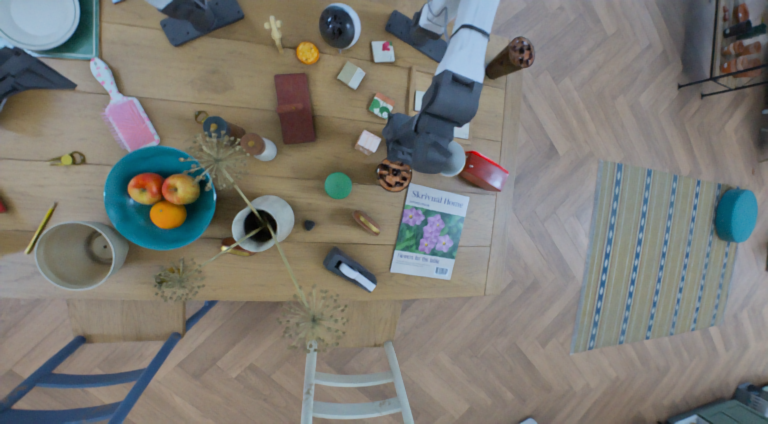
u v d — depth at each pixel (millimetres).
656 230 2264
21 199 592
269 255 763
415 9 1084
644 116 2095
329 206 793
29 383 702
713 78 1939
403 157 565
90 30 590
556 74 1823
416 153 469
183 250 703
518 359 1992
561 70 1831
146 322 945
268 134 730
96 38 596
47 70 466
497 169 809
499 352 1936
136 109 628
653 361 2479
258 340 1493
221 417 1479
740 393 3031
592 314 2148
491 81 884
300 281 793
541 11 1745
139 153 592
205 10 602
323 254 802
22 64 422
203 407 1447
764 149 2678
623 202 2111
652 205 2216
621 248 2159
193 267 713
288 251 776
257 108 716
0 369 1172
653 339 2436
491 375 1942
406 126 526
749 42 2431
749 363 3098
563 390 2168
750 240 2769
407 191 847
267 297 773
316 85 749
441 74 407
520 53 722
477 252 934
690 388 2744
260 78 710
